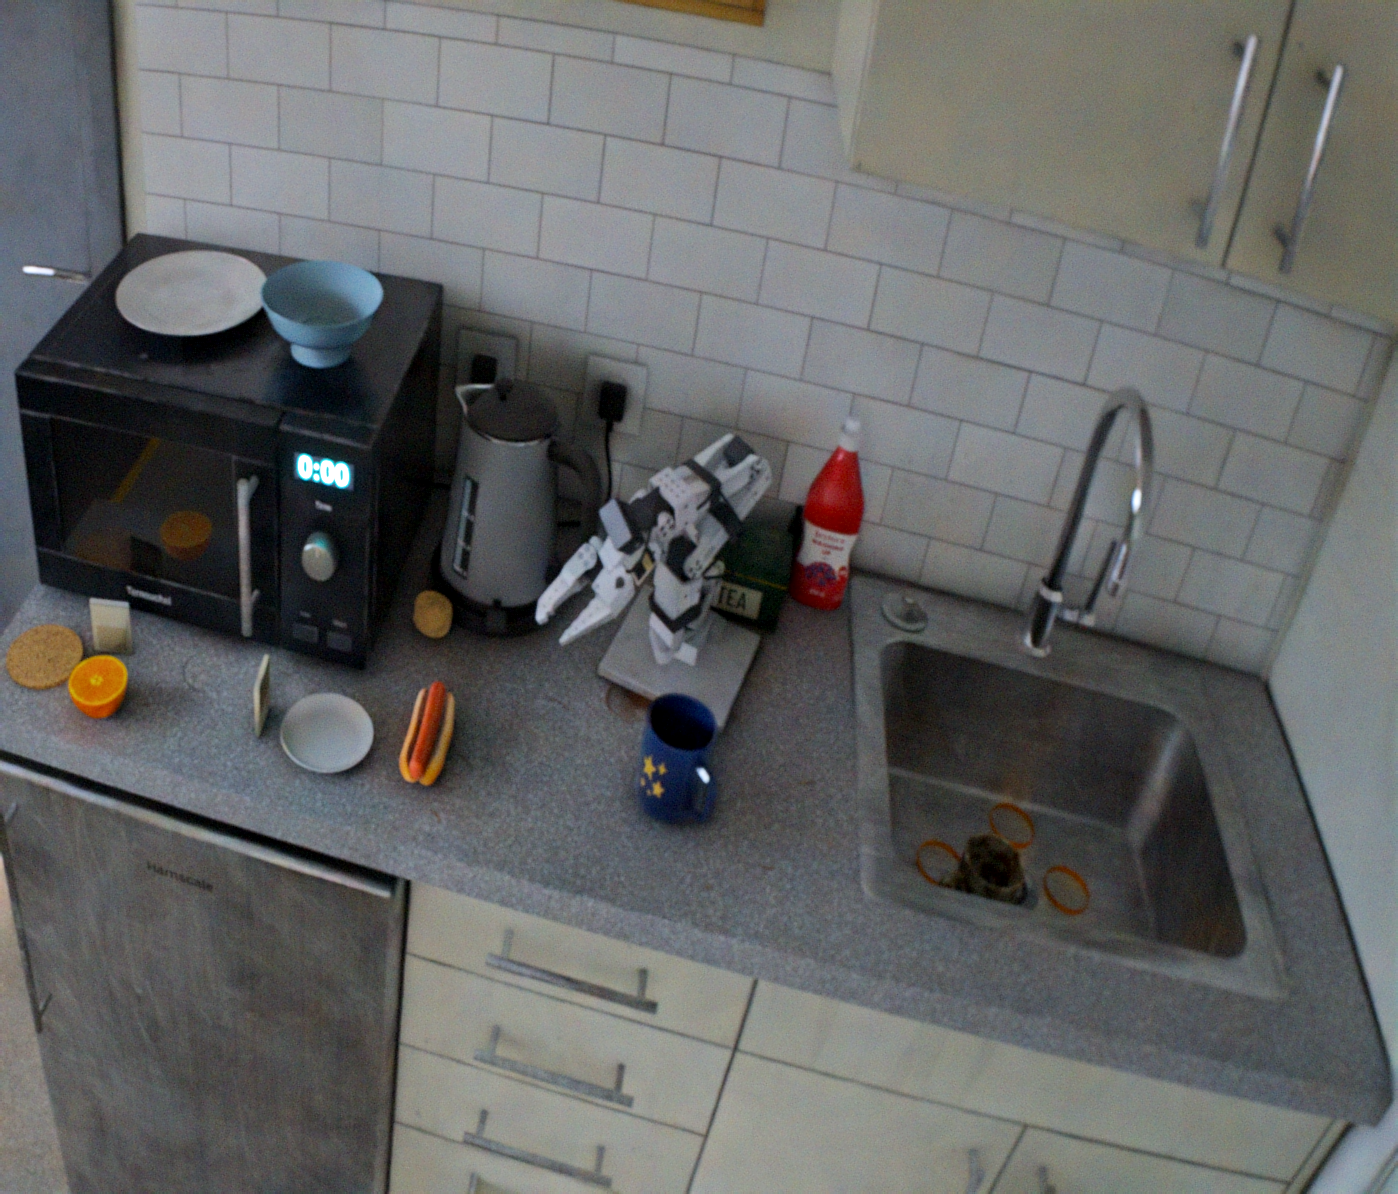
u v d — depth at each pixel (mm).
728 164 1437
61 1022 1701
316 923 1405
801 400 1545
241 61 1590
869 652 1504
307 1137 1628
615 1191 1534
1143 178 1000
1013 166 1045
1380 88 868
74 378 1412
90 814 1452
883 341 1468
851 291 1454
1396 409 1199
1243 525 1385
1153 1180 1215
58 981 1652
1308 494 1330
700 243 1497
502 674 1483
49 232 2018
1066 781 1522
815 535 1521
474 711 1438
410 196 1603
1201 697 1433
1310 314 1234
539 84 1473
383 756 1388
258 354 1444
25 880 1564
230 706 1445
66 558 1541
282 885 1393
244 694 1459
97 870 1499
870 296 1448
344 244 1669
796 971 1195
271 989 1494
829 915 1221
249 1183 1739
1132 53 955
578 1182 1546
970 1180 1261
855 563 1625
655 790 1295
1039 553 1516
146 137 1690
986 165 1055
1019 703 1502
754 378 1555
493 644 1521
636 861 1278
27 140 1946
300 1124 1618
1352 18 854
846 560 1527
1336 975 1118
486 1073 1497
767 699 1449
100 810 1441
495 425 1435
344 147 1601
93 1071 1735
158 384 1404
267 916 1429
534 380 1669
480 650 1513
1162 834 1426
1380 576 1206
